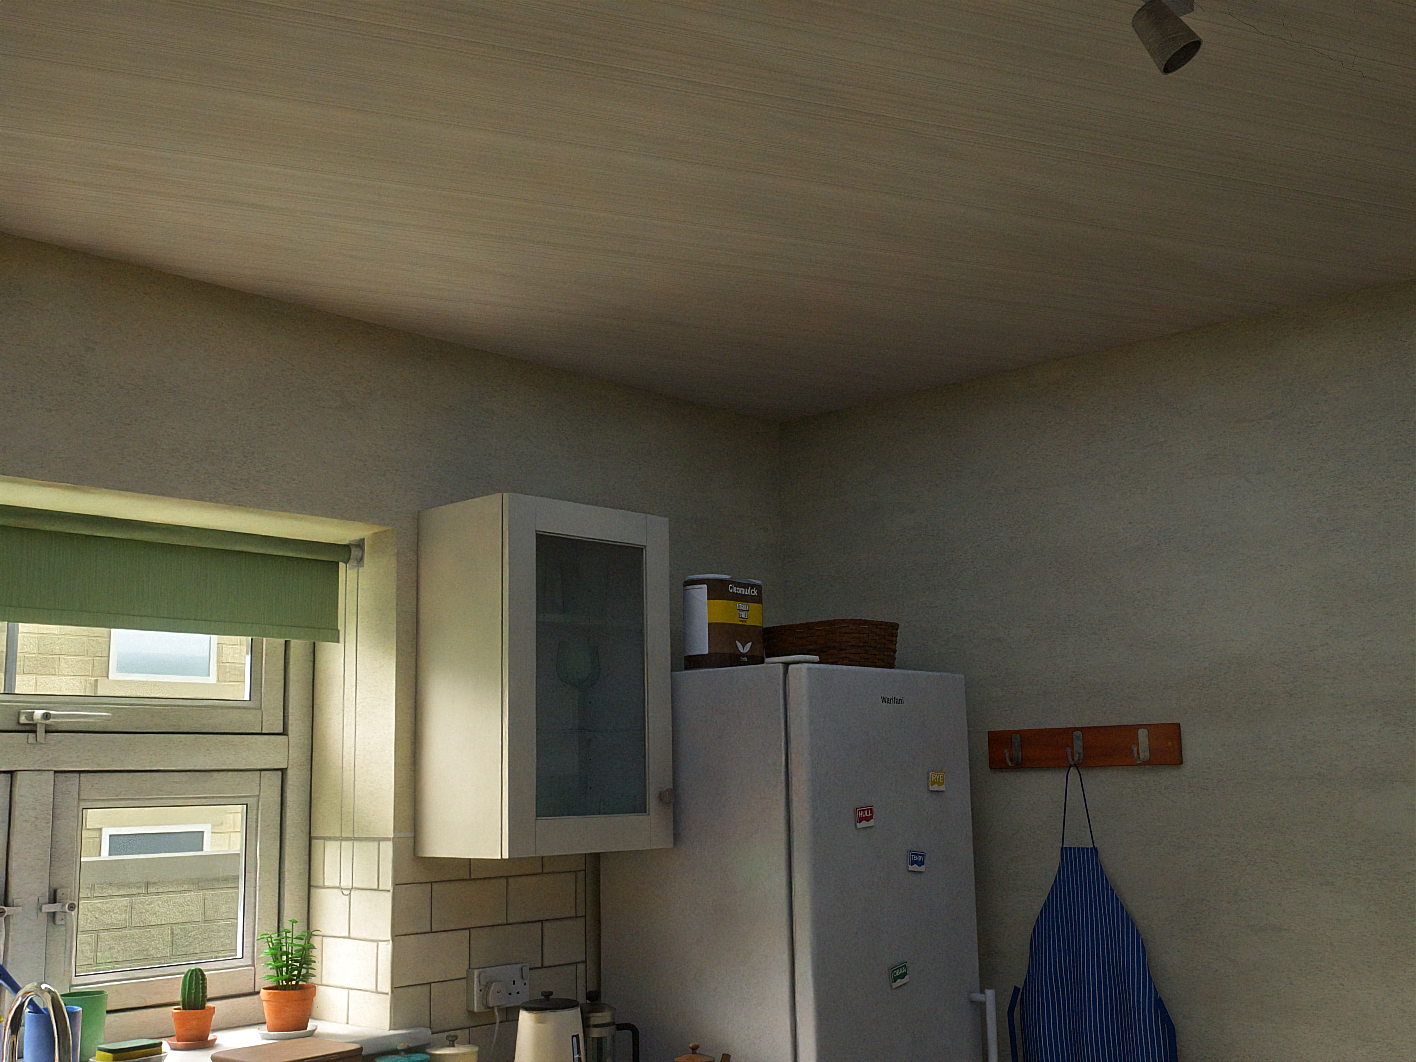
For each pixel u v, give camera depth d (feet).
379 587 10.481
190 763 10.131
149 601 9.432
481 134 7.481
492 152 7.696
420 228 8.721
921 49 6.699
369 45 6.562
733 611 11.331
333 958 10.390
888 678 10.785
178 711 10.171
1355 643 9.978
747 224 8.761
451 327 10.610
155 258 9.123
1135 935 10.656
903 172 8.055
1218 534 10.702
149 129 7.349
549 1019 9.720
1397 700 9.760
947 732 11.244
